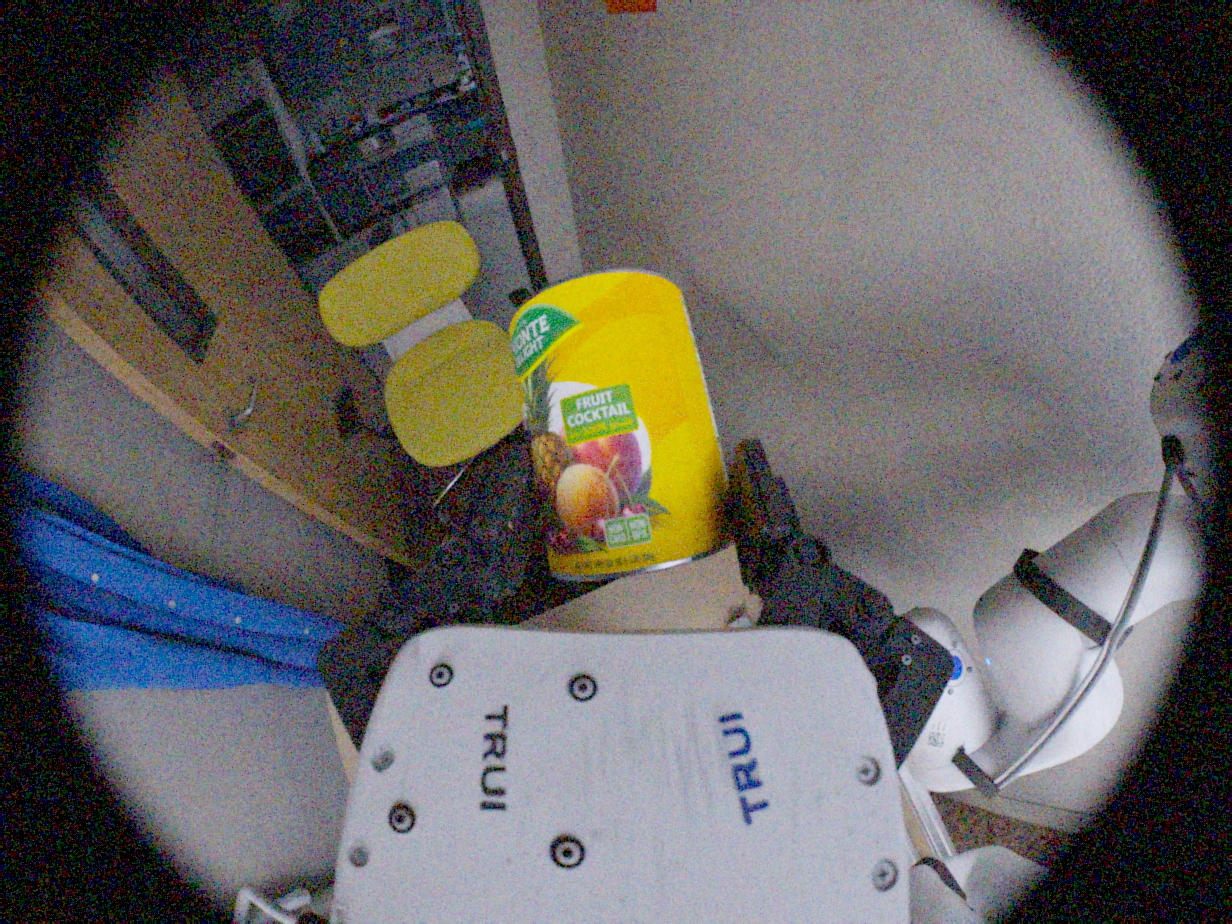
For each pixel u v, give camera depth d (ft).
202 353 1.773
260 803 1.246
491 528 0.335
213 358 1.890
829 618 0.281
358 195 9.438
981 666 1.239
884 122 0.856
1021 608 0.579
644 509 0.392
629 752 0.169
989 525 1.110
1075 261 0.531
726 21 1.097
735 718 0.179
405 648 0.228
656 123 2.046
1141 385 0.454
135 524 1.296
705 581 2.022
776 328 2.035
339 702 0.231
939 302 1.034
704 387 0.469
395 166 9.301
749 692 0.192
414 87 8.731
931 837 1.059
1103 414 0.588
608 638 0.232
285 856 1.136
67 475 0.883
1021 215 0.622
